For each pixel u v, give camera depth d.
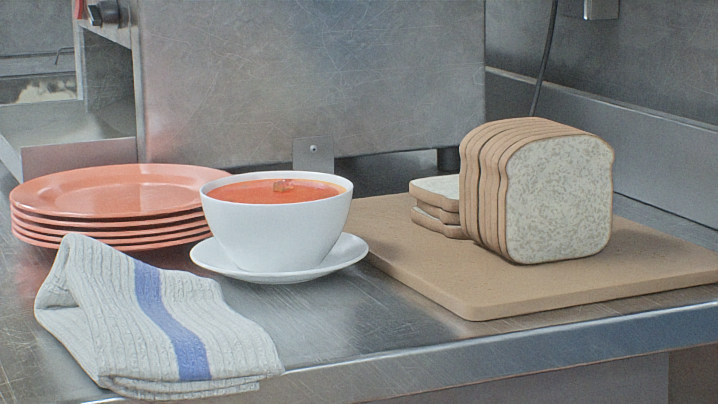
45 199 1.412
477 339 1.104
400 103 1.652
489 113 1.846
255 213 1.219
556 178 1.243
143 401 1.008
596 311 1.162
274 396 1.046
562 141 1.237
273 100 1.592
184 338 1.026
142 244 1.335
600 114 1.590
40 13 3.030
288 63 1.590
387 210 1.464
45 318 1.134
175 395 1.002
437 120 1.675
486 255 1.288
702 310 1.179
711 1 1.484
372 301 1.201
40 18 3.032
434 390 1.098
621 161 1.559
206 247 1.316
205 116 1.566
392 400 1.161
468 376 1.106
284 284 1.256
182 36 1.537
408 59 1.644
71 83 2.649
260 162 1.602
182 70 1.545
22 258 1.359
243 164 1.595
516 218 1.236
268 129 1.597
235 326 1.059
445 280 1.213
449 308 1.170
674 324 1.171
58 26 3.050
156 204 1.398
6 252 1.382
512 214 1.233
